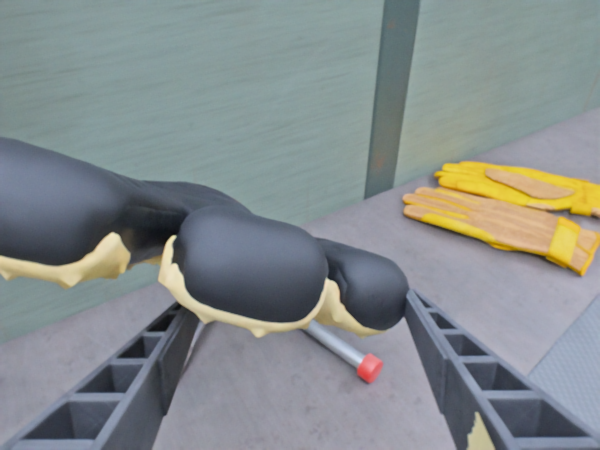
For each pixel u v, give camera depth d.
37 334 0.544
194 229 0.106
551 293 0.586
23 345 0.532
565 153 0.848
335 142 0.646
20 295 0.517
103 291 0.574
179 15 0.447
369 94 0.632
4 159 0.093
